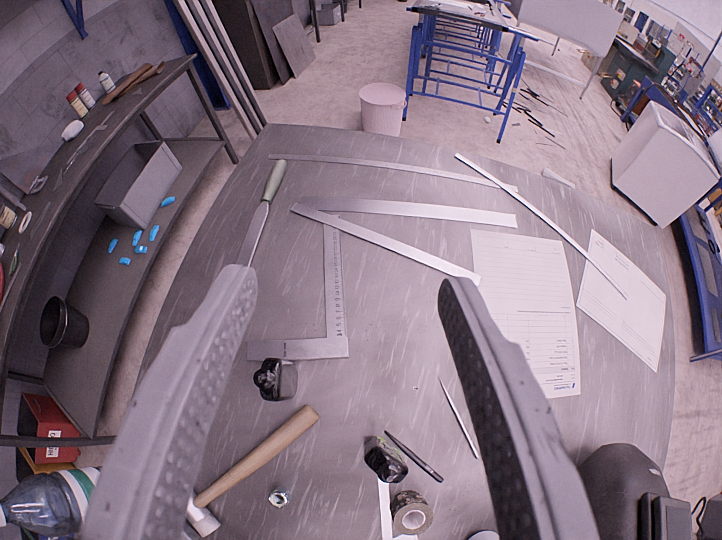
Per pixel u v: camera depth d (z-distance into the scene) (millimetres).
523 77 2355
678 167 986
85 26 666
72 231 1207
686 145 829
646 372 325
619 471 186
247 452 336
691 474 584
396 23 3059
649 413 289
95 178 1294
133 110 841
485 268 436
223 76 1284
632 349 349
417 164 536
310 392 373
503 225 468
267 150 577
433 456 326
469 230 468
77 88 825
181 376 52
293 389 351
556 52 2947
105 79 958
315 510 298
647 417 287
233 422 355
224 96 2068
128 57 1125
